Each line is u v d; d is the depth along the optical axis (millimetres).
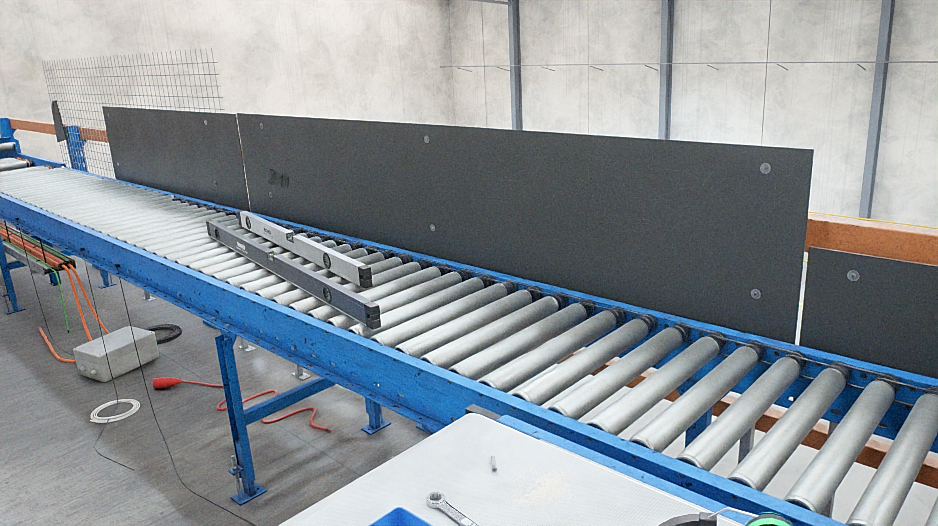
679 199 1591
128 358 3207
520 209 1928
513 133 1878
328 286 1779
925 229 1404
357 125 2330
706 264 1585
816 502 972
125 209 3096
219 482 2352
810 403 1215
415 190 2214
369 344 1572
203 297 2176
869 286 1355
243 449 2204
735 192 1496
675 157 1572
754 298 1526
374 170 2329
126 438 2652
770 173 1434
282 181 2745
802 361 1396
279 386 3007
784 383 1316
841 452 1072
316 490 2285
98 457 2532
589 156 1728
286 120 2614
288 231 2316
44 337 3641
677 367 1377
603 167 1708
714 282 1582
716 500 1057
